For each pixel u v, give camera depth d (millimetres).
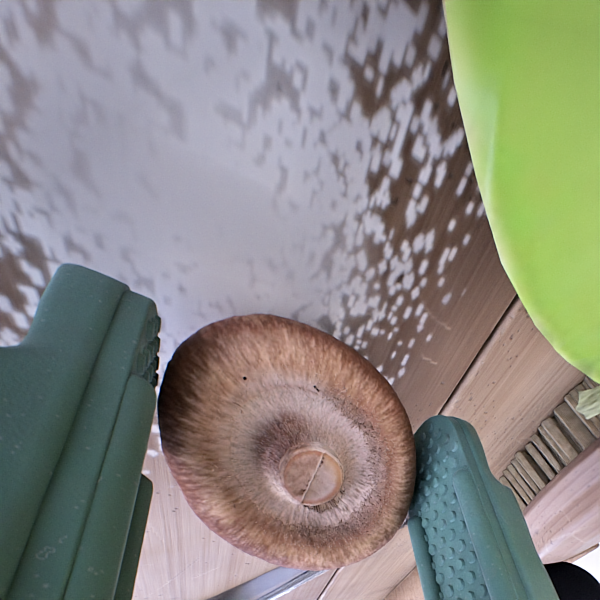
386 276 82
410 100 59
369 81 55
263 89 51
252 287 71
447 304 96
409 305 92
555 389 161
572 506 173
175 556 142
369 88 56
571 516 173
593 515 163
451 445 88
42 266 57
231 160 55
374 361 102
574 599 236
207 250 63
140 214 56
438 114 62
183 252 62
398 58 54
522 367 136
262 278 71
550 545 191
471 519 76
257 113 52
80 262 58
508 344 121
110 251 58
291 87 52
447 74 58
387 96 57
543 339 127
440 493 89
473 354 118
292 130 55
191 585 168
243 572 181
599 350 57
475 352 117
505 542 74
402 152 64
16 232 53
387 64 54
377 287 84
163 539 129
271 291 74
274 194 61
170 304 68
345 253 74
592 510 162
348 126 58
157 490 108
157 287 65
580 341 54
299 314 81
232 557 163
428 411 133
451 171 70
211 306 71
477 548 73
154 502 112
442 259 84
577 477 166
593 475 161
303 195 63
